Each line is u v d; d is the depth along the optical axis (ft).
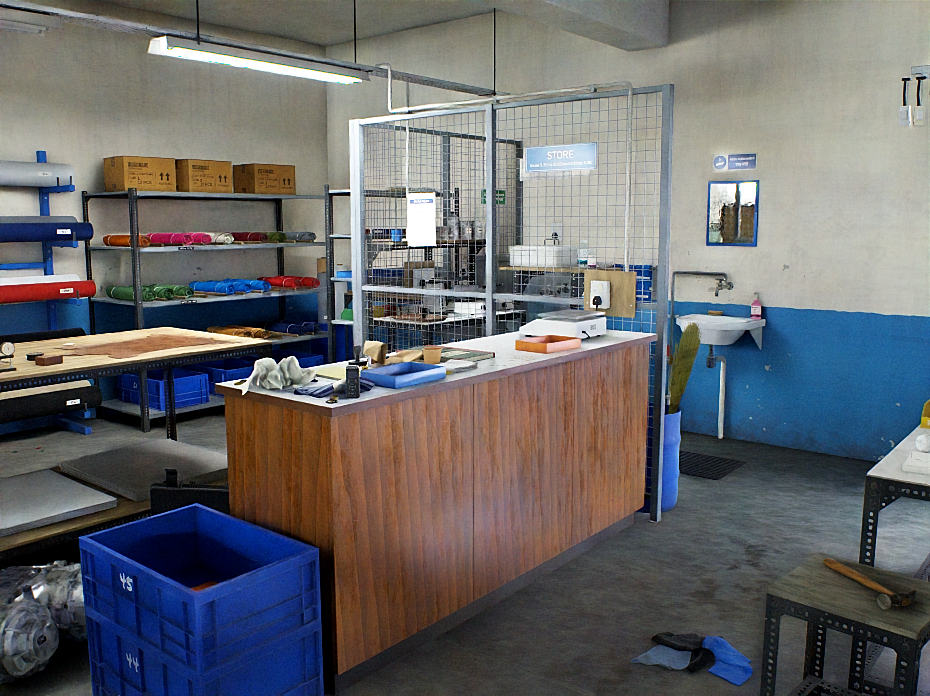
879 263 15.929
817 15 16.114
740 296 17.773
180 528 8.672
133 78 20.393
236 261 23.245
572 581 10.998
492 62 21.182
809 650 7.656
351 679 8.484
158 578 6.966
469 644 9.347
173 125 21.360
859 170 15.966
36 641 8.258
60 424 19.471
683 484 15.070
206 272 22.530
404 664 8.919
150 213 21.097
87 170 19.723
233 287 20.818
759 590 10.660
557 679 8.605
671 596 10.522
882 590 6.585
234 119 22.762
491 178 14.454
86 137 19.626
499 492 9.977
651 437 13.118
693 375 18.666
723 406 18.107
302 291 22.149
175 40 12.424
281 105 23.936
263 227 23.849
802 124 16.547
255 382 8.412
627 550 12.034
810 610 6.584
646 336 12.366
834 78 16.057
